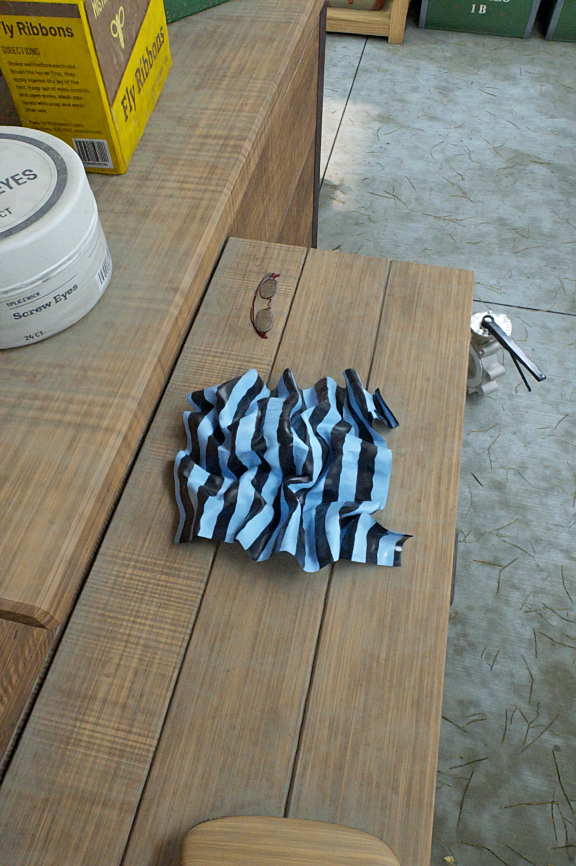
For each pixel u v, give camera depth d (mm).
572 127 2654
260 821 508
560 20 3001
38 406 247
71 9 266
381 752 576
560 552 1578
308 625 642
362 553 657
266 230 1283
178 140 351
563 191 2408
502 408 1832
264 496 710
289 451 689
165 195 323
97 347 265
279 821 508
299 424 710
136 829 545
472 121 2690
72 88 295
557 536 1603
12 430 241
